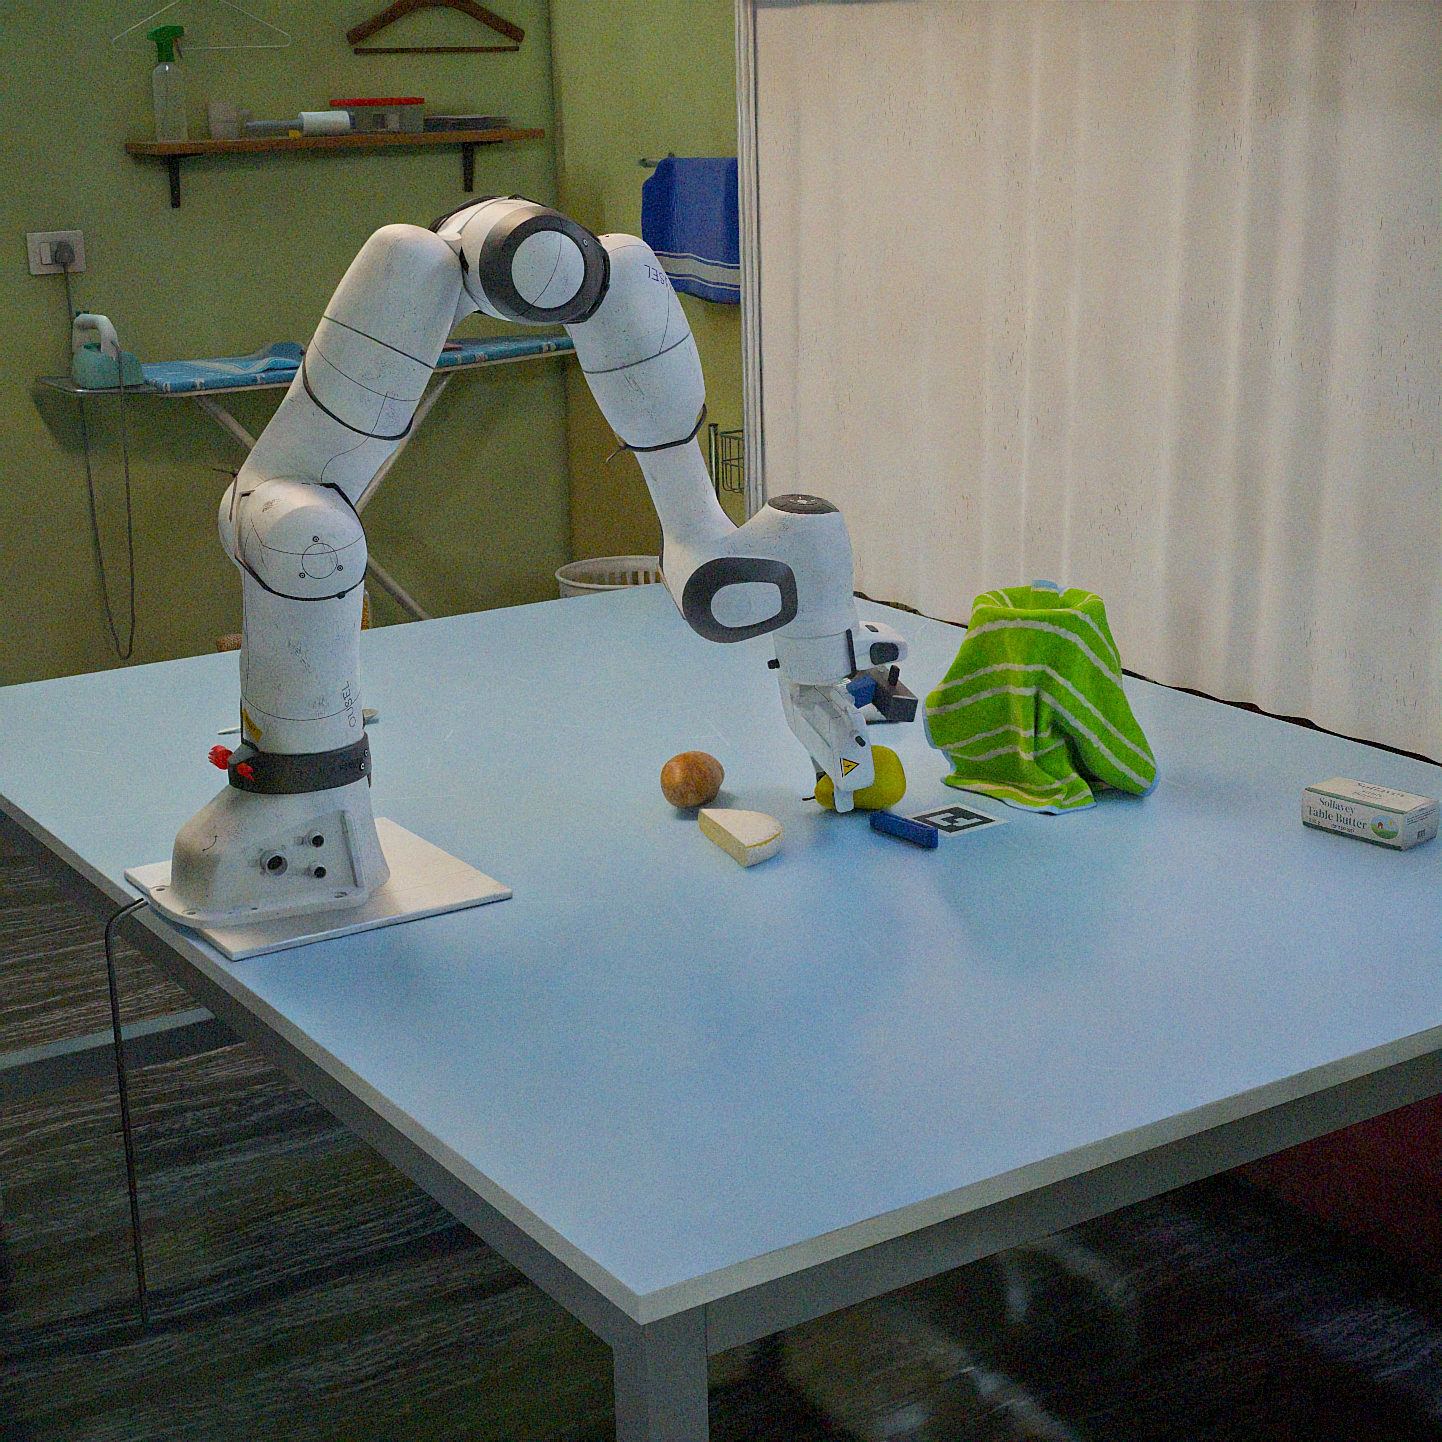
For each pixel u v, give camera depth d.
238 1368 2.806
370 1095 1.849
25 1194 3.252
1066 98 2.931
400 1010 1.987
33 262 5.013
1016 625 2.447
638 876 2.298
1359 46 2.544
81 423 5.150
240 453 5.357
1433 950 2.066
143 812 2.530
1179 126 2.776
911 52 3.177
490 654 3.169
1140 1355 2.790
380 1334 2.874
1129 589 2.992
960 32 3.071
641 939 2.134
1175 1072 1.833
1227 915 2.160
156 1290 2.989
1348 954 2.062
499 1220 1.708
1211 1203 3.152
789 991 2.008
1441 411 2.535
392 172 5.408
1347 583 2.670
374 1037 1.933
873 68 3.247
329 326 2.144
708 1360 2.800
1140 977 2.021
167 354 5.219
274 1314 2.926
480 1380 2.769
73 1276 3.028
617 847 2.384
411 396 2.165
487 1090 1.829
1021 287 3.063
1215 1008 1.953
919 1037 1.909
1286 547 2.744
